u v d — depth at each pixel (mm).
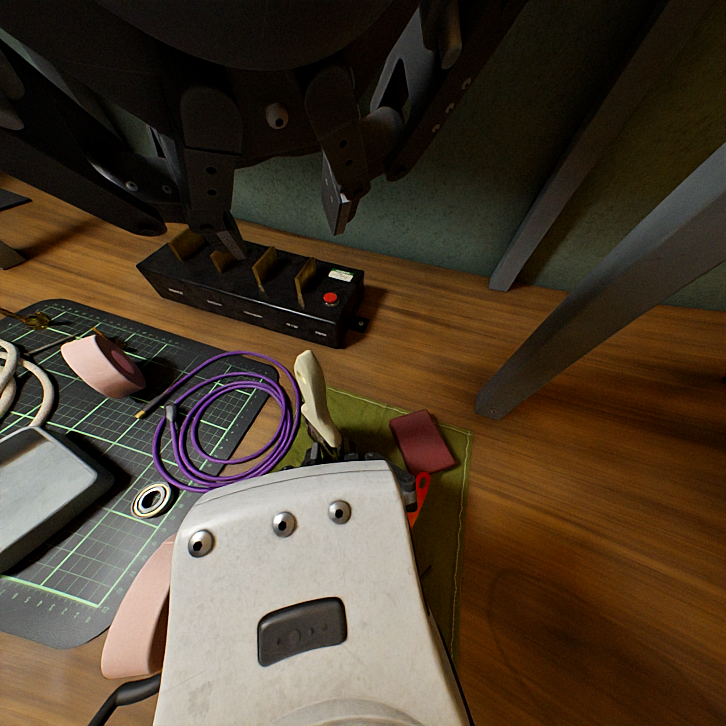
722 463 313
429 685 71
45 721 210
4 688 218
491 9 72
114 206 88
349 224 492
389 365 369
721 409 348
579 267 435
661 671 229
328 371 360
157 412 318
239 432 307
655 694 223
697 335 410
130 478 279
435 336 400
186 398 328
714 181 138
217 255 363
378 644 70
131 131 510
